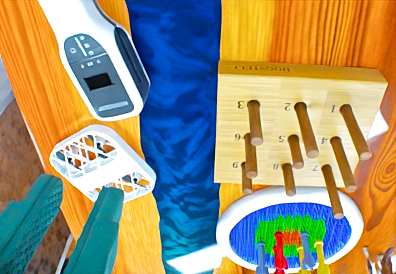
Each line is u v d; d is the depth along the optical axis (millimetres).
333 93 356
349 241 550
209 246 628
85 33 311
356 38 347
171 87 411
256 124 339
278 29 351
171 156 485
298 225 530
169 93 417
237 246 591
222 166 441
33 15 363
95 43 318
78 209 592
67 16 300
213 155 477
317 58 368
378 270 638
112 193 160
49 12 299
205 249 636
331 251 573
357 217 507
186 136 459
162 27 363
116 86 349
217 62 384
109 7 352
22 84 427
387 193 497
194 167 495
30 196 147
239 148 419
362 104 360
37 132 480
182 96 418
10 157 711
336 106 366
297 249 563
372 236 572
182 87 410
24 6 357
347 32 344
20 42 387
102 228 138
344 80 345
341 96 357
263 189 505
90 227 138
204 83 403
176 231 605
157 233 615
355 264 637
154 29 365
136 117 446
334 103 364
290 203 498
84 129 443
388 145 436
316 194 481
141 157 492
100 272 118
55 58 398
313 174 436
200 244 626
